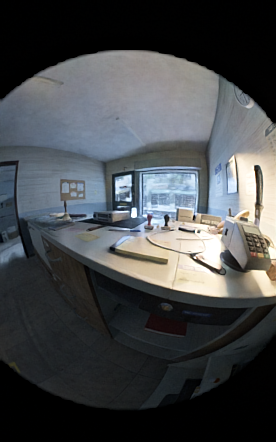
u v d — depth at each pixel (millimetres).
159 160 2243
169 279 157
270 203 187
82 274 278
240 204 624
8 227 2501
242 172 476
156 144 1969
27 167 1245
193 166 1863
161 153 2360
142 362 317
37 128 699
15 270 1113
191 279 147
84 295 339
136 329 369
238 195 647
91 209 3239
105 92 438
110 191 3601
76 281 330
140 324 399
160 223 583
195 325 302
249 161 306
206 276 146
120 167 3140
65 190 2290
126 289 212
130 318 441
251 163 289
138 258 231
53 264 471
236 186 646
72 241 325
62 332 506
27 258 1579
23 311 517
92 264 225
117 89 403
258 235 99
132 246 268
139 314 466
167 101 551
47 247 447
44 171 1649
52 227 466
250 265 85
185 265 190
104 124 1198
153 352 361
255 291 60
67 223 533
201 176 2021
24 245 1519
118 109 823
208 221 624
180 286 138
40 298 811
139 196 3096
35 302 723
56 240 328
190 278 150
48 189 1879
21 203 1364
